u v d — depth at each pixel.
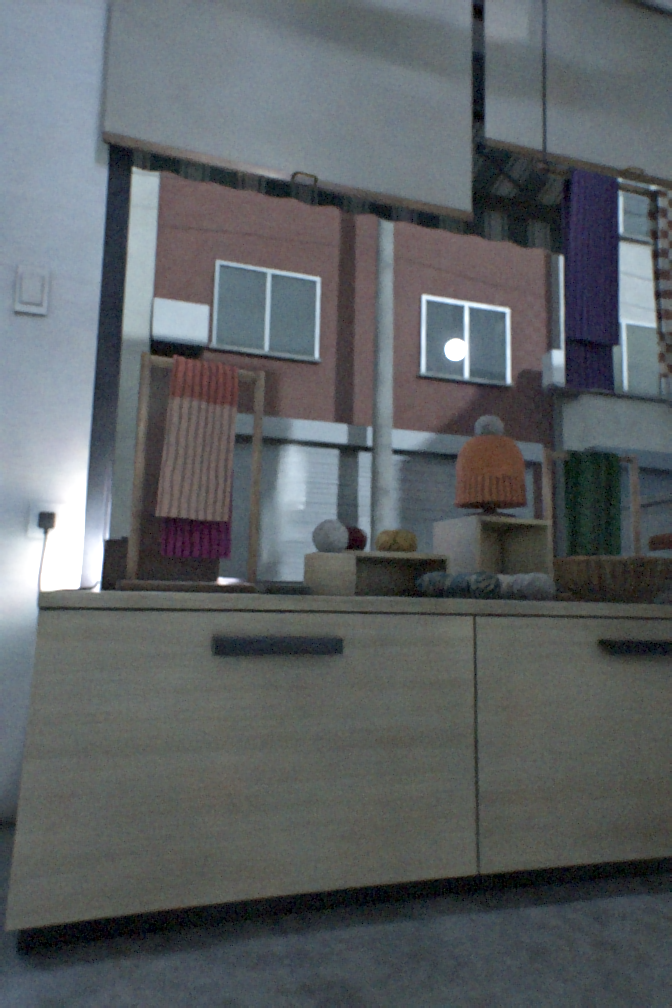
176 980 0.849
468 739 1.070
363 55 1.873
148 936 0.952
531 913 1.048
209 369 1.406
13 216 1.566
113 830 0.901
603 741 1.143
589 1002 0.830
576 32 2.115
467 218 1.896
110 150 1.670
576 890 1.136
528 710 1.109
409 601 1.068
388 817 1.015
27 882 0.865
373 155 1.840
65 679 0.908
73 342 1.567
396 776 1.027
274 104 1.770
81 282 1.591
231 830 0.946
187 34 1.722
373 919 1.012
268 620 0.999
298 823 0.974
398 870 1.009
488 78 1.989
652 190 1.789
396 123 1.875
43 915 0.866
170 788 0.929
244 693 0.975
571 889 1.139
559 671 1.136
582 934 0.991
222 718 0.961
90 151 1.639
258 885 0.947
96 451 1.564
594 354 1.686
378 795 1.015
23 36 1.629
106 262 1.630
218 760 0.952
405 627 1.063
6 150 1.581
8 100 1.598
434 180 1.889
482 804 1.063
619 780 1.142
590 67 2.113
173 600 0.960
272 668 0.992
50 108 1.625
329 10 1.860
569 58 2.092
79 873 0.883
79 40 1.668
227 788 0.951
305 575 1.201
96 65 1.672
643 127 2.145
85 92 1.655
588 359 1.687
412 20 1.939
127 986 0.836
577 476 1.722
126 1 1.686
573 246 1.672
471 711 1.078
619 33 2.168
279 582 1.657
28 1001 0.807
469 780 1.061
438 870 1.027
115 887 0.894
